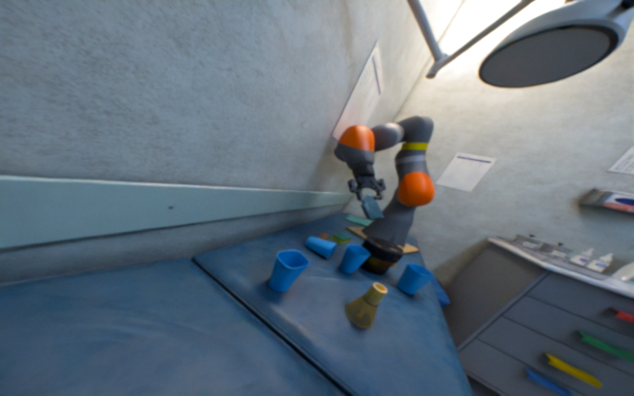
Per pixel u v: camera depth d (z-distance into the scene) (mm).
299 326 294
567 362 644
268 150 455
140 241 323
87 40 177
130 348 180
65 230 228
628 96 813
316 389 208
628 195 791
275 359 226
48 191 200
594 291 605
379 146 701
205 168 347
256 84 338
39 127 182
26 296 190
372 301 326
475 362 774
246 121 362
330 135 670
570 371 620
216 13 241
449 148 1143
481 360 764
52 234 221
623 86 818
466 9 1061
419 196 739
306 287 396
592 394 621
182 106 266
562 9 208
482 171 1069
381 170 1351
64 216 221
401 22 639
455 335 857
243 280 361
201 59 254
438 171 1179
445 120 1144
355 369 251
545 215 960
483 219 1084
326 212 1186
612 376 597
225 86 297
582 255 907
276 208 617
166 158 285
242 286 346
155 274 293
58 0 156
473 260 1120
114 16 182
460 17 1077
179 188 315
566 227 927
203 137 313
